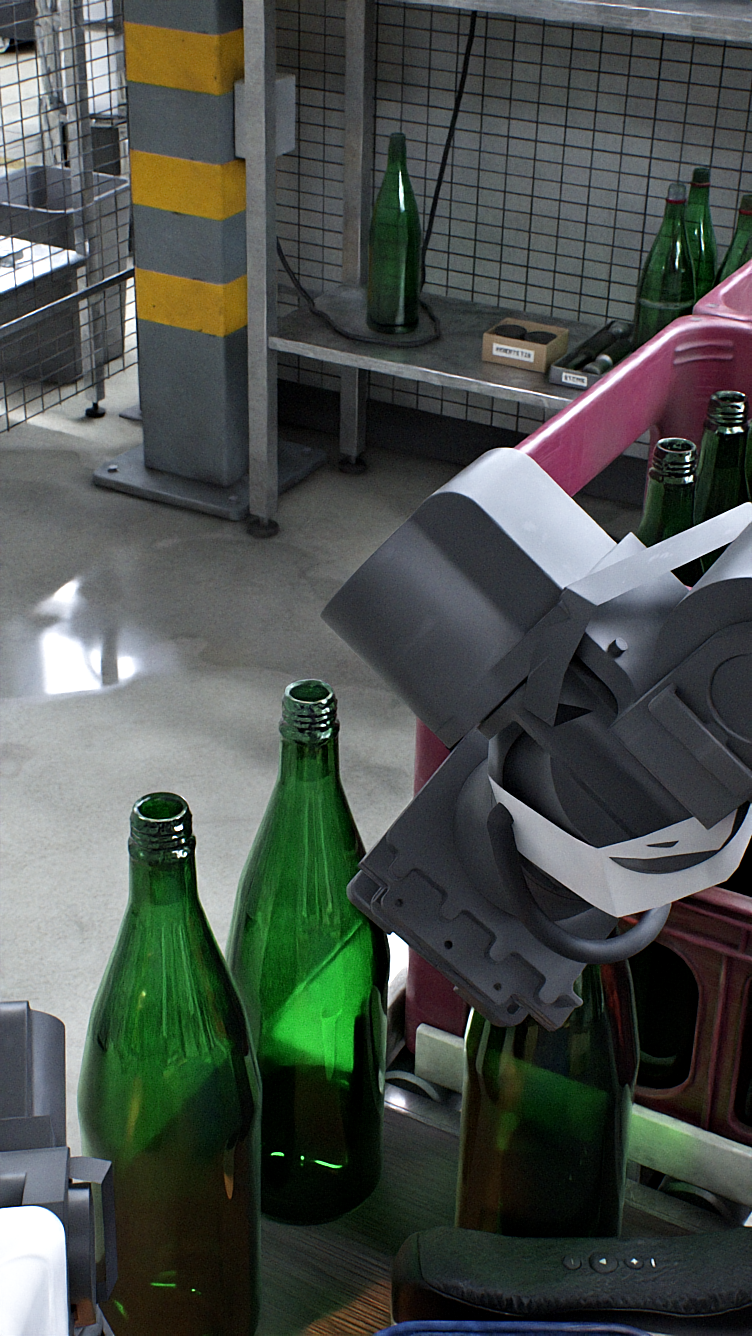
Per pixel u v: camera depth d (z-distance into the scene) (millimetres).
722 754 461
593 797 505
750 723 461
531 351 2994
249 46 2913
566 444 1135
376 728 2745
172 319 3309
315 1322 994
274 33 2919
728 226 3120
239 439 3406
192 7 3038
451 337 3136
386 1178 1082
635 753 478
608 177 3184
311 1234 1045
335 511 3391
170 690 2828
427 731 1045
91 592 3097
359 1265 1027
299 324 3175
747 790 462
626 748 505
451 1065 1126
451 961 597
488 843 569
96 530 3300
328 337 3124
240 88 3103
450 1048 1120
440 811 604
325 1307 1002
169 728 2733
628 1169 1091
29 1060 671
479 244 3348
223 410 3341
